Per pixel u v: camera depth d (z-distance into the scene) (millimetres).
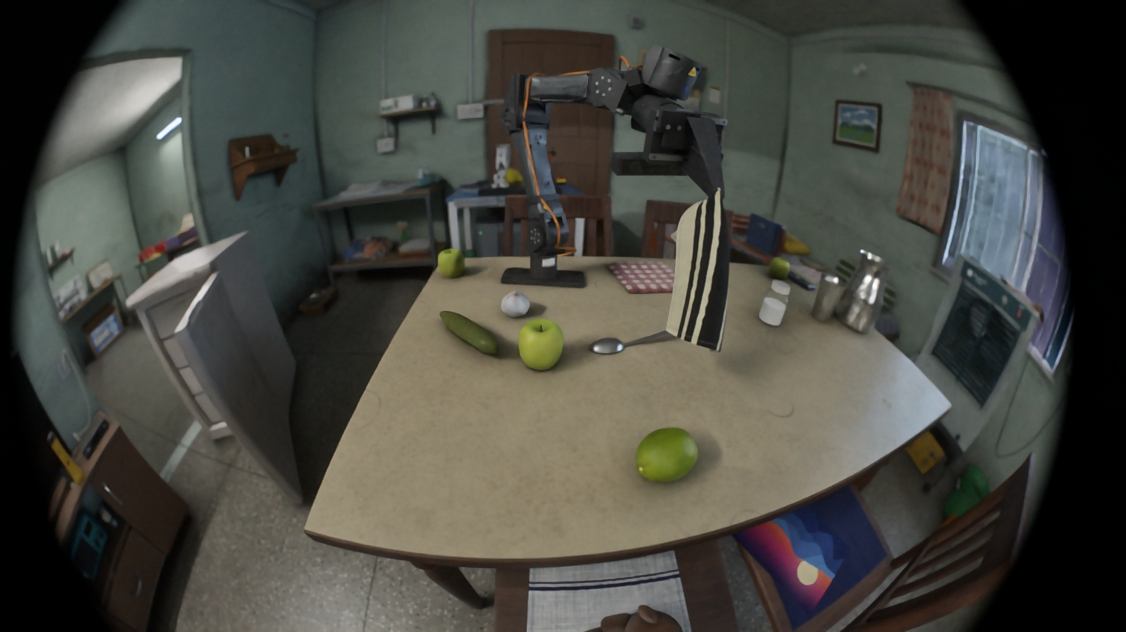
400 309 2131
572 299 640
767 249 2033
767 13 1341
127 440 368
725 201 2542
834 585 297
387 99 1806
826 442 301
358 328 1908
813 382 406
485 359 469
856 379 400
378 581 681
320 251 2348
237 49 809
